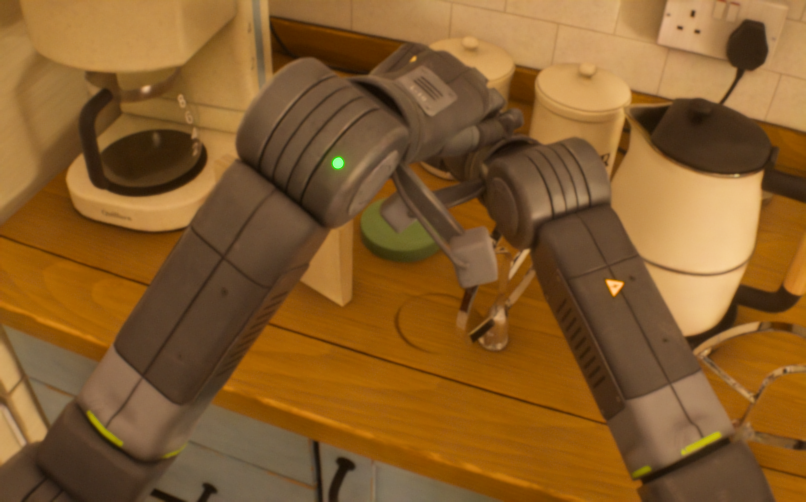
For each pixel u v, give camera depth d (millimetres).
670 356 458
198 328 394
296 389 699
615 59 1027
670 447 430
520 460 652
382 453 675
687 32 934
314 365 722
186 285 393
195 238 390
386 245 830
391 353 738
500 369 730
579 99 834
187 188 853
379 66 511
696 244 663
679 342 464
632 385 449
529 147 578
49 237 837
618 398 455
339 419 676
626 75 1036
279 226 380
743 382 729
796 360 753
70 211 874
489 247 412
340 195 368
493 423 681
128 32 688
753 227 680
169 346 398
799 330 550
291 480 847
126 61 707
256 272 384
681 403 444
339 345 745
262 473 857
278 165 377
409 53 525
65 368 867
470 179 597
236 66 871
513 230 523
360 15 1116
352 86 397
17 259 807
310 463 804
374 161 370
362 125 371
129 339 403
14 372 967
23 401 998
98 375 410
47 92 905
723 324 765
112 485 408
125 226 847
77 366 852
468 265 408
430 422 679
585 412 695
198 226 389
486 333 735
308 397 693
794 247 893
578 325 483
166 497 912
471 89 521
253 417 712
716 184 634
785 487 637
